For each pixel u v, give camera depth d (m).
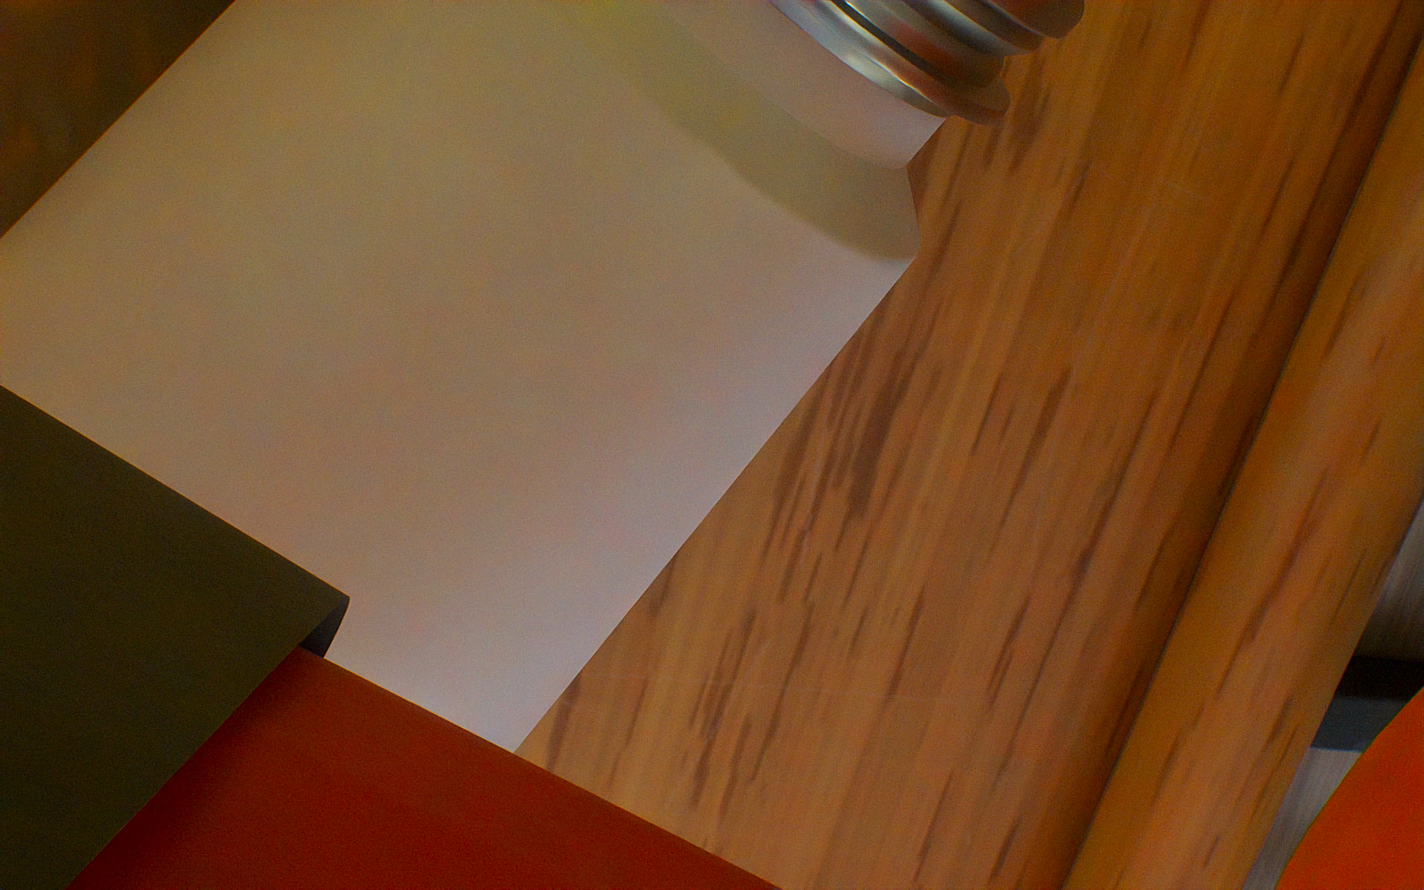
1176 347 0.250
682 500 0.202
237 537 0.061
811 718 0.268
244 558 0.060
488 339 0.187
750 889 0.060
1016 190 0.240
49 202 0.205
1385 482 0.244
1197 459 0.257
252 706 0.055
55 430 0.060
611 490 0.195
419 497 0.191
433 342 0.187
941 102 0.190
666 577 0.258
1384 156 0.235
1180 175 0.241
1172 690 0.262
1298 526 0.248
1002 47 0.193
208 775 0.052
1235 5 0.233
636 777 0.270
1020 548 0.260
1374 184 0.236
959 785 0.275
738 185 0.186
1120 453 0.256
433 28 0.186
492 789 0.058
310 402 0.189
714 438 0.198
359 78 0.187
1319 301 0.242
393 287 0.187
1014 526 0.259
